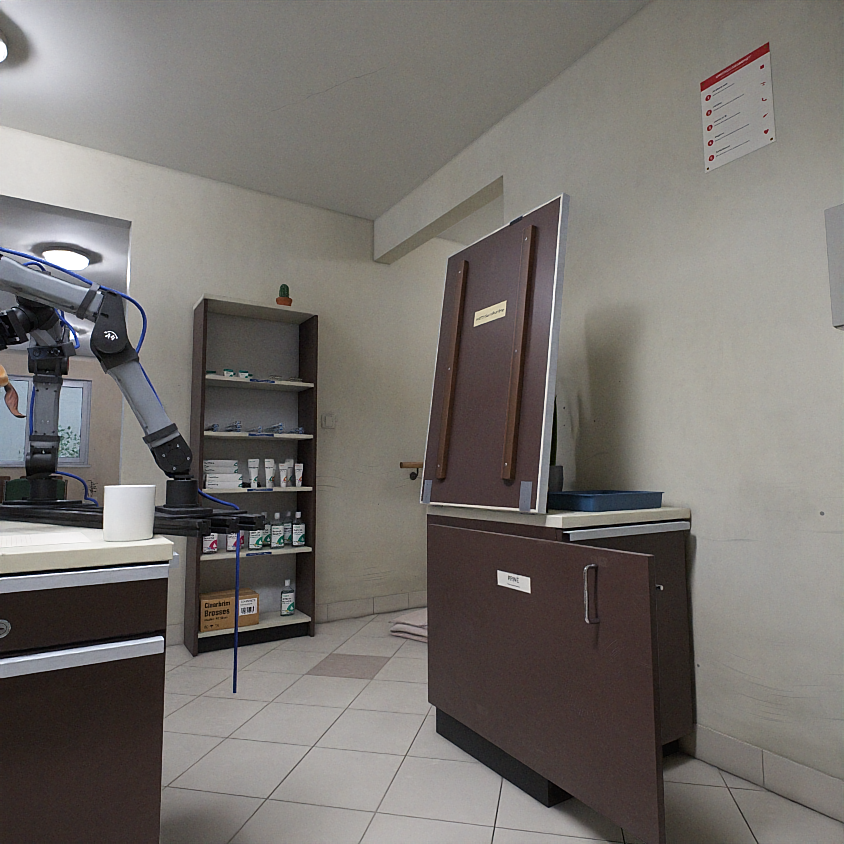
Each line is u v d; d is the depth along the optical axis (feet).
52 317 4.311
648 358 6.351
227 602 9.277
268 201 11.001
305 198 11.218
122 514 3.263
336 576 11.133
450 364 6.422
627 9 6.663
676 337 6.073
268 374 10.698
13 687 2.853
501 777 5.329
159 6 6.575
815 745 4.809
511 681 5.105
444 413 6.341
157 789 3.154
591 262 7.102
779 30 5.316
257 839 4.447
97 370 26.338
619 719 4.081
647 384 6.347
